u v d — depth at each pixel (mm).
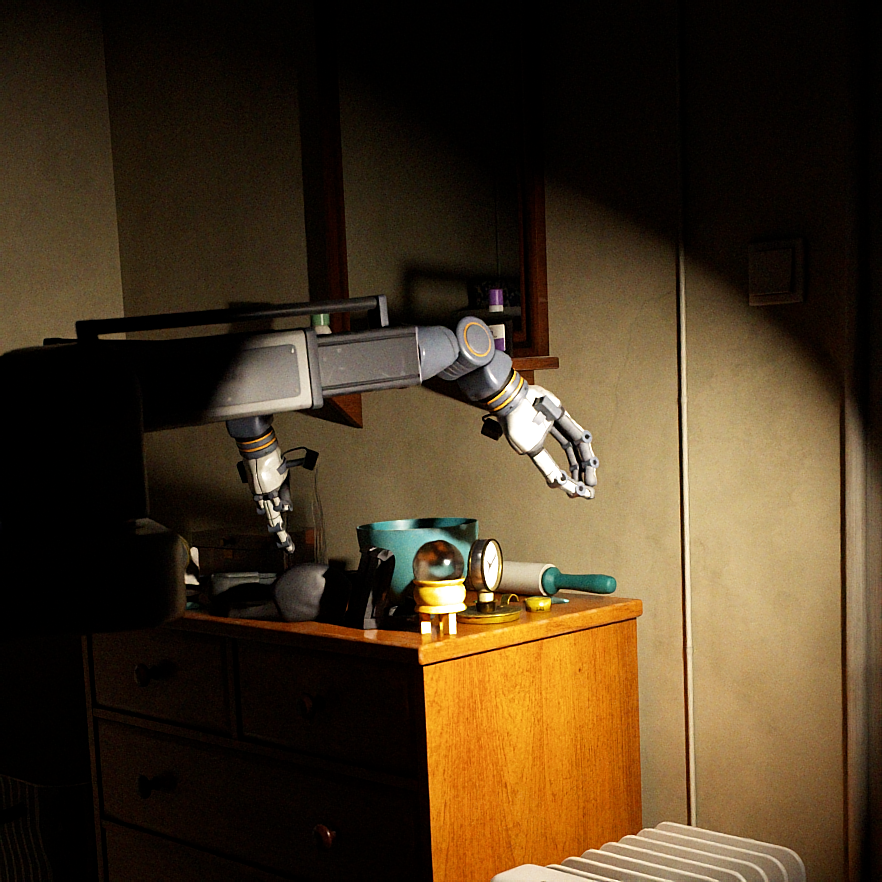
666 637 2225
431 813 1964
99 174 3083
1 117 2930
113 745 2511
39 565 1376
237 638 2230
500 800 2053
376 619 2061
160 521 3141
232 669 2240
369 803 2051
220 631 2220
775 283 2001
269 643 2175
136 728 2461
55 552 1381
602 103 2190
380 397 2607
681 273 2117
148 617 1413
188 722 2348
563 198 2263
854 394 1924
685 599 2181
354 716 2051
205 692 2300
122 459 1442
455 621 1992
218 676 2270
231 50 2782
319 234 2669
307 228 2691
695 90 2075
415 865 1999
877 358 1909
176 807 2397
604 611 2157
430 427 2528
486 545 2063
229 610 2304
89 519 1423
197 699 2317
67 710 3113
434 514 2547
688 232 2110
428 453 2539
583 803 2175
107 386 1422
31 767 3008
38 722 3069
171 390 1525
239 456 2918
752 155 2023
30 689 3051
